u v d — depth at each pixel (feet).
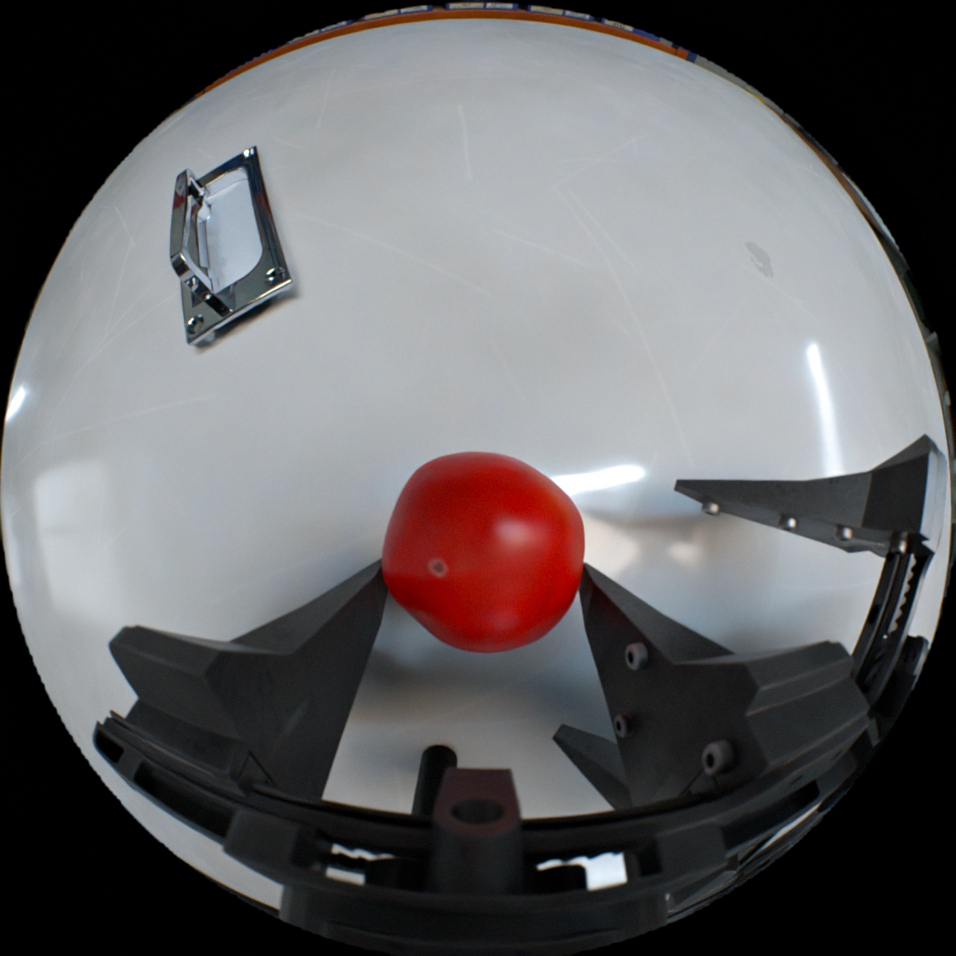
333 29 0.935
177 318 0.533
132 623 0.472
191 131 0.613
